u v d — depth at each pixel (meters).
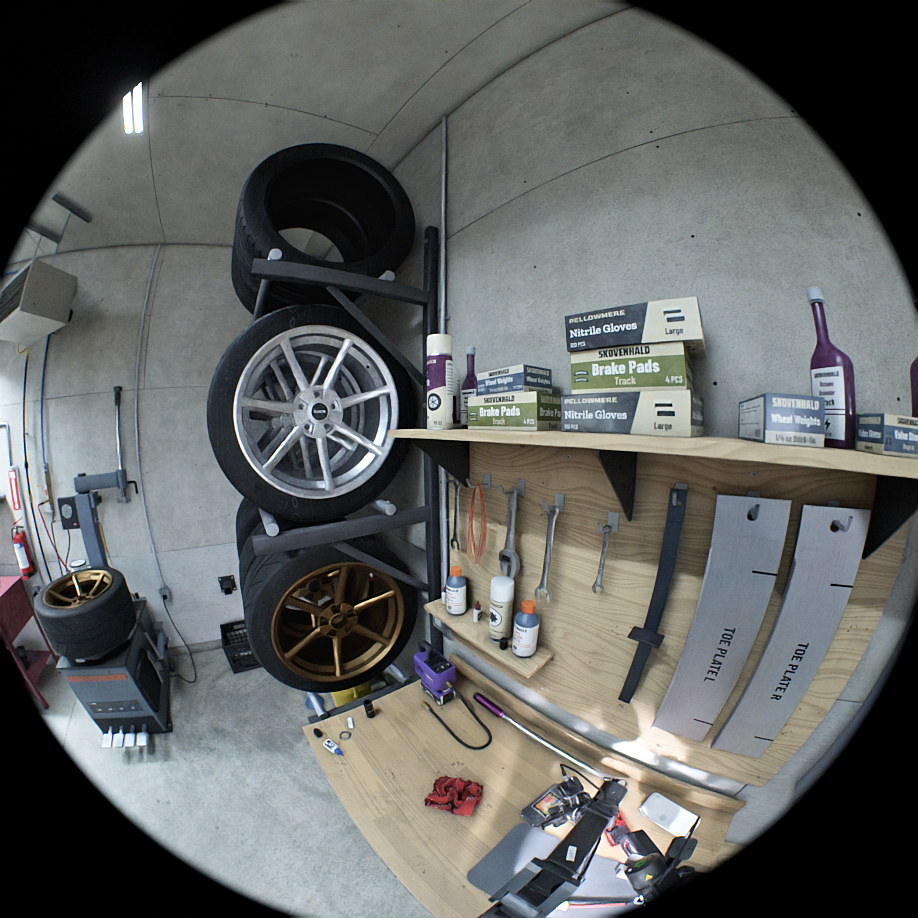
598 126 0.446
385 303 1.334
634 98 0.335
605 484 0.605
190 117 0.446
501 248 0.778
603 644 0.603
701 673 0.387
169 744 0.758
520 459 0.783
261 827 0.528
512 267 0.759
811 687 0.199
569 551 0.682
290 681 0.838
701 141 0.282
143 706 0.770
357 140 0.980
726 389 0.409
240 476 0.728
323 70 0.492
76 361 0.998
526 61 0.496
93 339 1.074
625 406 0.437
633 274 0.512
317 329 0.834
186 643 1.620
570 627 0.679
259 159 0.927
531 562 0.773
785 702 0.223
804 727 0.171
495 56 0.499
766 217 0.256
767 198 0.236
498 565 0.868
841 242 0.146
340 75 0.543
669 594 0.490
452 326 0.978
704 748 0.346
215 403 0.667
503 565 0.795
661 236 0.442
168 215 1.035
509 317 0.791
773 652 0.279
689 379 0.396
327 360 1.142
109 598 0.836
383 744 0.674
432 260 0.991
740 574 0.359
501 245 0.777
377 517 0.955
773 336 0.320
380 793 0.490
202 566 1.786
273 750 1.051
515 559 0.762
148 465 1.503
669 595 0.490
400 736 0.714
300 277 0.712
